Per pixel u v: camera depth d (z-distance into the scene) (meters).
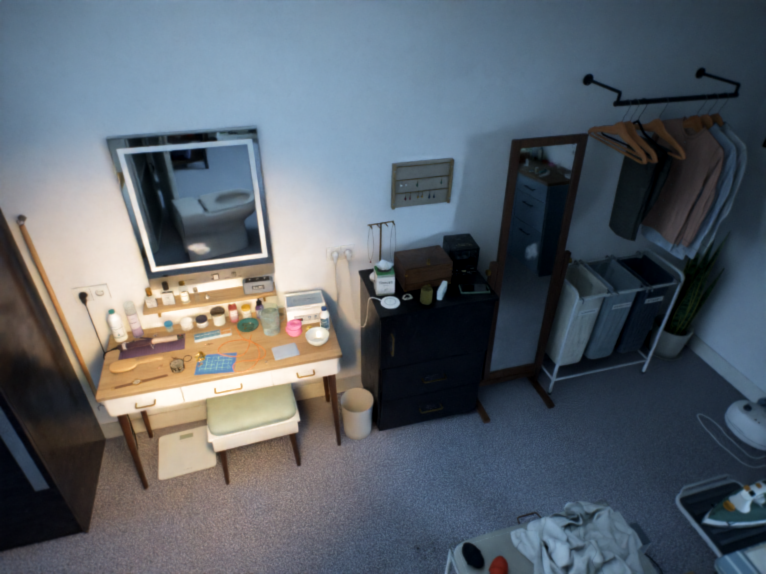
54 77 1.914
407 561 2.408
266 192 2.399
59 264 2.316
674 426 3.095
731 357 3.376
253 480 2.747
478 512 2.617
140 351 2.466
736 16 2.570
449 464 2.849
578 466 2.852
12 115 1.944
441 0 2.141
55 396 2.355
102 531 2.503
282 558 2.410
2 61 1.843
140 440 2.947
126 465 2.810
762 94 2.894
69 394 2.519
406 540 2.491
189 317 2.613
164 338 2.486
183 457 2.830
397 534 2.515
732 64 2.725
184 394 2.359
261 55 2.068
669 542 2.504
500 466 2.844
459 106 2.427
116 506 2.611
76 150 2.074
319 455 2.883
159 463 2.796
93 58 1.915
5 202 2.108
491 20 2.244
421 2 2.124
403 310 2.492
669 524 2.581
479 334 2.724
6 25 1.789
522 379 3.398
